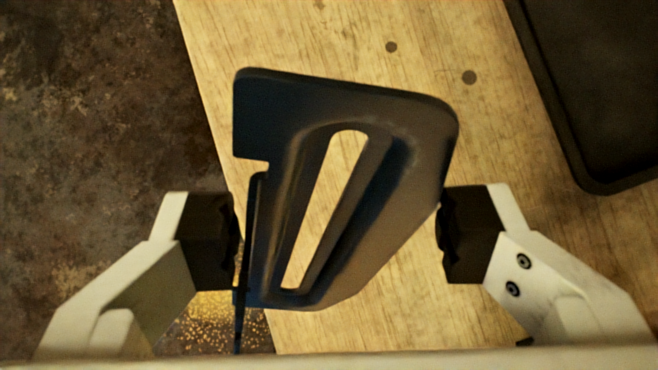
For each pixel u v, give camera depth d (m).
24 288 1.164
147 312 0.092
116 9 1.229
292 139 0.089
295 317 0.307
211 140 1.213
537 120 0.325
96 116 1.205
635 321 0.077
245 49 0.319
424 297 0.312
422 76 0.324
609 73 0.327
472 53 0.327
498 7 0.330
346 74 0.321
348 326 0.308
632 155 0.322
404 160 0.095
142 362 0.066
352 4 0.325
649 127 0.325
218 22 0.320
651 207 0.324
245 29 0.321
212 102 0.316
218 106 0.316
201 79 0.317
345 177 0.316
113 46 1.221
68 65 1.211
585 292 0.082
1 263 1.166
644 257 0.321
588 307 0.079
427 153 0.092
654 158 0.316
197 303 1.180
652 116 0.326
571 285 0.083
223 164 0.314
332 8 0.325
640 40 0.330
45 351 0.075
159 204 1.194
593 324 0.077
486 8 0.330
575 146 0.304
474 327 0.312
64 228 1.179
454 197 0.103
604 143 0.323
